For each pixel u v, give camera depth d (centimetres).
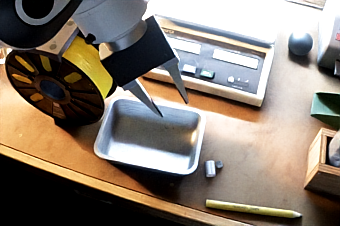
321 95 73.0
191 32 77.0
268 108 73.9
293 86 77.8
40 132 68.1
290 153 68.0
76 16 40.2
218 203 60.9
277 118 72.6
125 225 128.3
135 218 130.1
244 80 72.7
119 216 130.1
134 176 63.9
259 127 71.1
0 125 68.5
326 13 81.8
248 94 71.7
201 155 67.0
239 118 72.2
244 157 67.1
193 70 73.5
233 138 69.4
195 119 68.5
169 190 62.7
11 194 114.9
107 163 65.1
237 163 66.3
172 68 50.1
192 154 65.8
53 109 67.6
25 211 127.6
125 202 63.1
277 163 66.6
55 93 64.4
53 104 66.1
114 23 40.4
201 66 74.1
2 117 69.7
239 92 71.9
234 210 60.5
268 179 64.6
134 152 66.6
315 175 59.0
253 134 70.1
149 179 63.7
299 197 62.7
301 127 71.6
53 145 66.6
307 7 94.9
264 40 73.8
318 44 84.0
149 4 91.7
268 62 74.0
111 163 65.2
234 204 60.9
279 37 86.8
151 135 68.9
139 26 43.9
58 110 67.3
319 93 72.8
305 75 79.9
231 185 63.7
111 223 128.4
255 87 72.1
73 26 55.6
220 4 79.6
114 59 45.5
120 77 47.2
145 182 63.4
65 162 64.7
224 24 75.6
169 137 68.8
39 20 32.4
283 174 65.3
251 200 62.1
